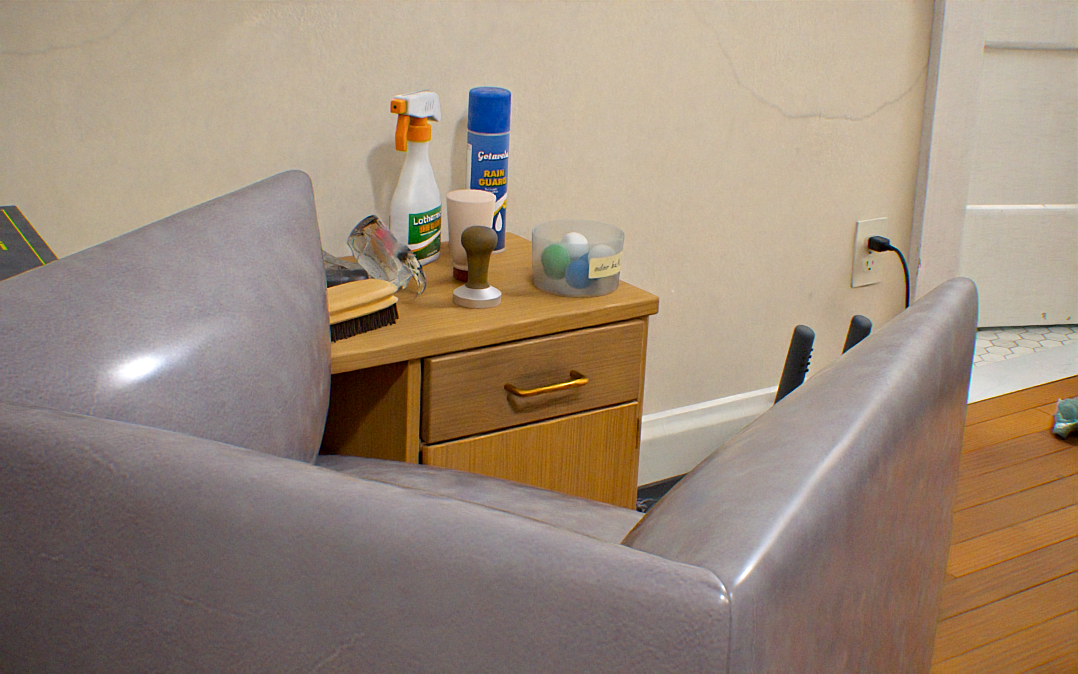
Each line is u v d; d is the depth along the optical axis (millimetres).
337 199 2465
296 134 2400
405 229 2387
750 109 2850
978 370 3540
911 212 3134
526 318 2239
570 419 2313
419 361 2172
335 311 2112
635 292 2357
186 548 1134
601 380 2324
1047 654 2472
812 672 1165
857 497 1219
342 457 1861
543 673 1053
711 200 2857
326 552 1094
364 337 2146
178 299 1532
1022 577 2698
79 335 1417
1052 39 3601
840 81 2946
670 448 2929
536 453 2297
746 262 2939
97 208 2264
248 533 1114
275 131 2380
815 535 1132
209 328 1535
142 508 1141
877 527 1286
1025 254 3742
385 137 2481
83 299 1456
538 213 2669
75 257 1515
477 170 2450
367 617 1091
